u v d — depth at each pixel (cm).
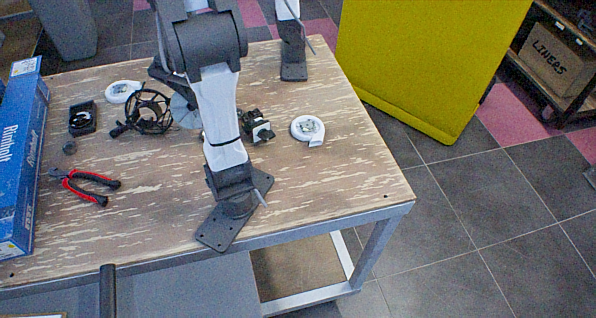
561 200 168.0
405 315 133.8
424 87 175.2
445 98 170.9
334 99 92.3
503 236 155.4
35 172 73.1
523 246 152.3
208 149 57.0
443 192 170.1
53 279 61.8
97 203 71.2
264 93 93.2
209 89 44.6
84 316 56.3
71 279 63.2
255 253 128.6
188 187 74.2
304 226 70.8
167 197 72.5
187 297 59.1
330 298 120.5
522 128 199.1
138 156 79.1
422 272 144.8
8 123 74.8
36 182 72.4
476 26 140.1
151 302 58.3
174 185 74.4
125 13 269.3
